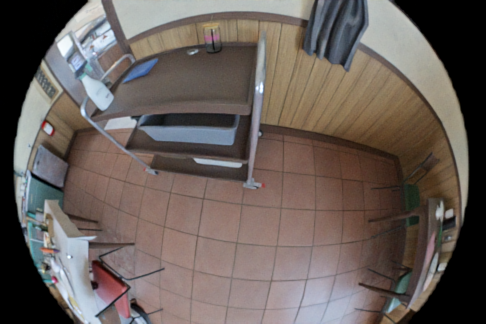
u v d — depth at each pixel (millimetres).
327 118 991
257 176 1169
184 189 1135
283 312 733
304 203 1081
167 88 417
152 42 503
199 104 349
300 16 347
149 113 387
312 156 1229
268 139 1294
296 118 1081
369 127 913
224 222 1042
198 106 357
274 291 826
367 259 834
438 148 380
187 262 920
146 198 1105
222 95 386
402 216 545
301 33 441
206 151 703
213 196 1115
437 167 409
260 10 360
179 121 775
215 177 984
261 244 979
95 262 469
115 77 1977
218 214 1064
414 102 416
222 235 1007
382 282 666
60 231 262
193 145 717
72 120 1119
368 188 1099
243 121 766
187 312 729
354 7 151
